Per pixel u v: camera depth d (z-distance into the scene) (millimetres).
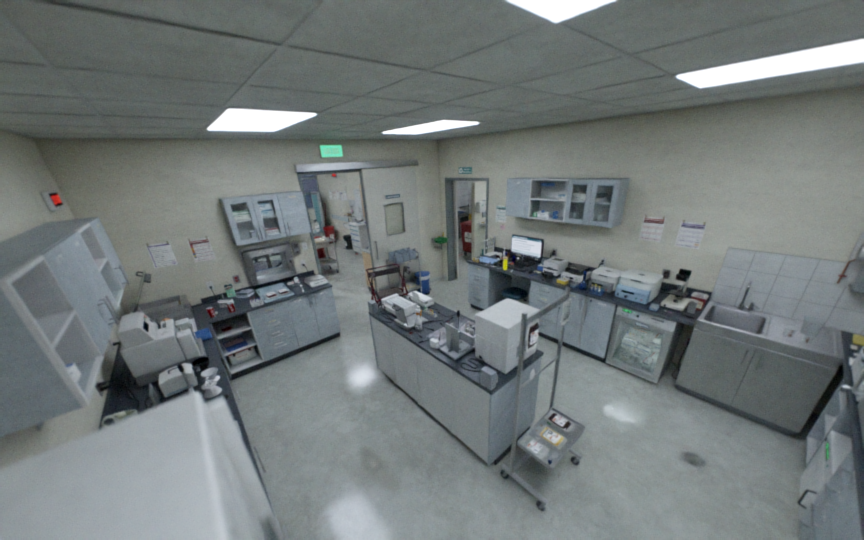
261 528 951
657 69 1484
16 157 2237
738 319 3071
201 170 3540
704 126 2919
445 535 2128
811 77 1878
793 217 2667
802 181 2571
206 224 3709
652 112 3179
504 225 5053
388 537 2134
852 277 2509
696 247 3235
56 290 1341
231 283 4057
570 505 2270
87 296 1608
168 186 3392
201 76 1243
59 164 2857
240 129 2790
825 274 2622
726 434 2765
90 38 857
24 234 1829
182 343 2479
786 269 2787
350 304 5742
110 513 487
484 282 4863
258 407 3365
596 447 2707
